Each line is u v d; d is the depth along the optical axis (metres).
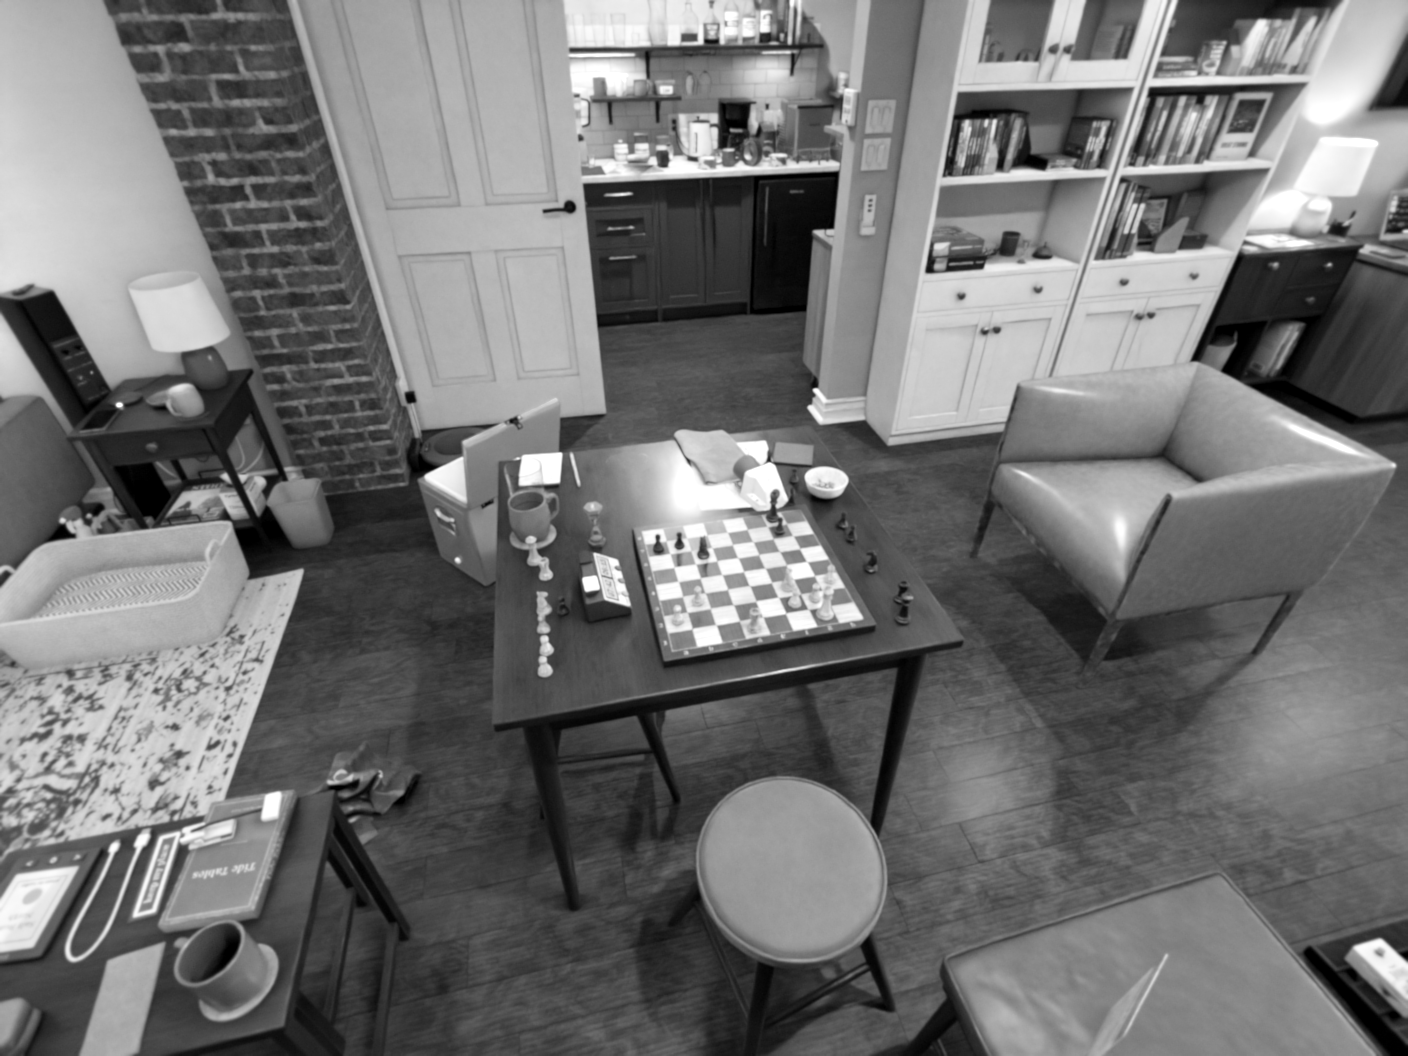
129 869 1.139
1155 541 1.776
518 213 2.948
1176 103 2.682
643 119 4.401
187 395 2.290
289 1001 0.994
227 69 2.111
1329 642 2.292
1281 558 1.925
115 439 2.310
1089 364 3.295
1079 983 1.089
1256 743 1.980
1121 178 2.901
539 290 3.158
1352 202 3.466
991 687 2.145
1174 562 1.834
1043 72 2.469
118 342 2.549
